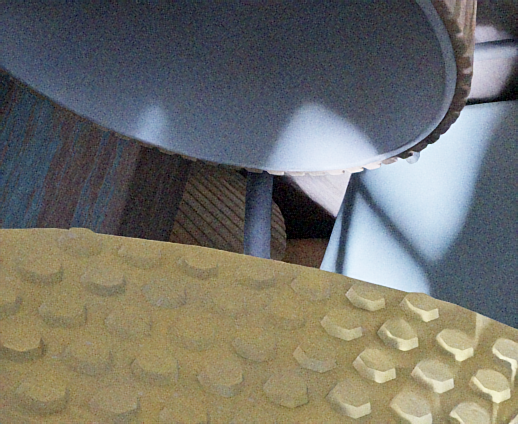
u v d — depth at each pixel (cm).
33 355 7.0
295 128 24.7
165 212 31.3
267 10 25.7
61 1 23.9
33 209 32.1
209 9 25.6
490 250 36.6
